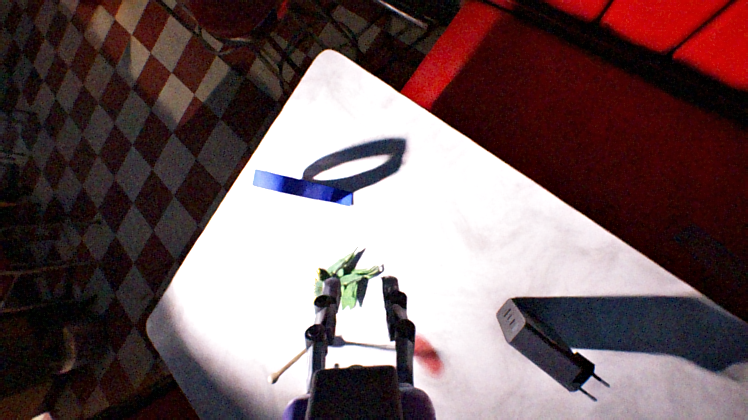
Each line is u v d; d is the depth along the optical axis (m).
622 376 0.275
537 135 0.571
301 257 0.414
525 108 0.582
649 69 0.511
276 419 0.416
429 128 0.356
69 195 2.030
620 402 0.275
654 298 0.270
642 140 0.510
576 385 0.230
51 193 2.122
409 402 0.100
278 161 0.438
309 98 0.423
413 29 1.160
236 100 1.491
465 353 0.328
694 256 0.477
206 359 0.471
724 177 0.469
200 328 0.480
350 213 0.390
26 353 1.816
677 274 0.484
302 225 0.417
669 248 0.489
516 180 0.318
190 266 0.495
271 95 1.409
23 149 2.319
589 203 0.534
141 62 1.804
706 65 0.444
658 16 0.434
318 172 0.411
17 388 1.665
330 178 0.404
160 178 1.679
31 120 2.295
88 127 1.986
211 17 0.662
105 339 1.773
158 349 0.514
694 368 0.257
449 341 0.335
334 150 0.404
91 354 1.705
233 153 1.480
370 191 0.381
